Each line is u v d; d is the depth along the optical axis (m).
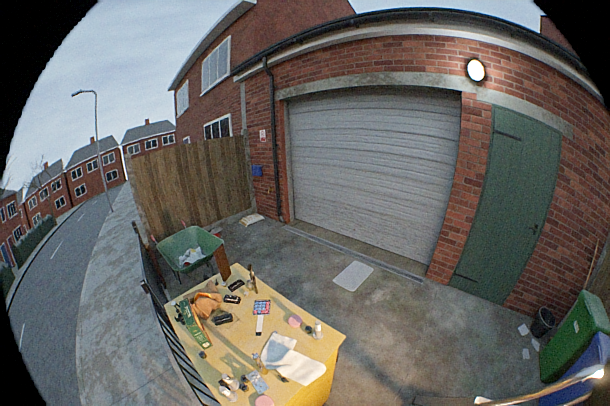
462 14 0.461
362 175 2.376
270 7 2.120
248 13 2.071
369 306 1.771
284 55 1.825
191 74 4.340
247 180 3.467
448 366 1.082
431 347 1.280
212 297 0.677
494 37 0.452
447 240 1.748
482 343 1.160
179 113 5.943
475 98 1.002
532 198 0.964
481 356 1.051
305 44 1.593
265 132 2.810
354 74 1.605
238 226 3.365
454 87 1.080
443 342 1.295
